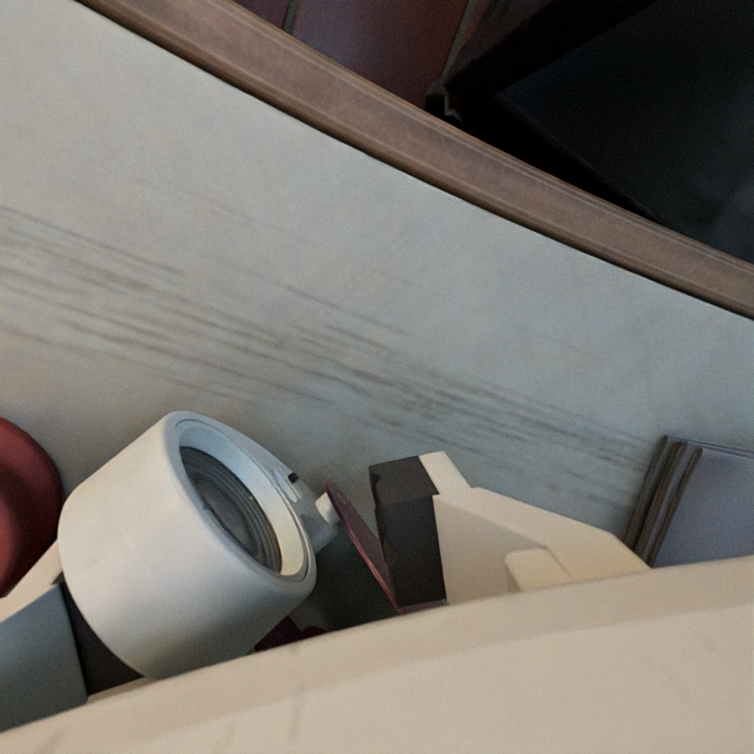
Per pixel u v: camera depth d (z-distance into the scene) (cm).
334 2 80.2
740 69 78.0
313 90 9.0
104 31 8.2
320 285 9.9
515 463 12.2
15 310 8.8
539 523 6.4
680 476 12.6
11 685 6.6
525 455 12.2
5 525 8.3
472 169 10.1
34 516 9.2
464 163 10.0
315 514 9.9
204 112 8.7
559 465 12.5
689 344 12.4
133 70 8.3
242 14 8.5
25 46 8.0
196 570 5.9
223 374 9.9
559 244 11.0
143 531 6.0
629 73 74.1
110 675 7.5
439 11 84.2
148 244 9.0
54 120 8.3
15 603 6.8
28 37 8.0
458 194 10.2
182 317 9.4
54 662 7.0
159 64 8.4
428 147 9.7
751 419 13.4
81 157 8.5
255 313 9.7
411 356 10.8
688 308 12.2
